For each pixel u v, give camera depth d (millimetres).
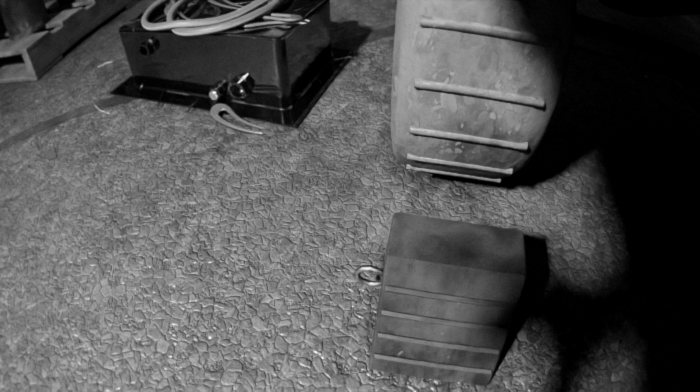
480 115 433
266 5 779
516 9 352
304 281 561
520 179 692
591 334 480
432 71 408
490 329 417
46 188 702
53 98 955
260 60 770
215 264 581
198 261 585
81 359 466
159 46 830
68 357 466
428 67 406
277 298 542
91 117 868
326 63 968
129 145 783
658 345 450
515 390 440
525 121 423
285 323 516
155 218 644
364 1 1299
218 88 844
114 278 561
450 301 420
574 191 669
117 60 1075
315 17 836
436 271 413
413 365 457
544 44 357
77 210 659
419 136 484
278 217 642
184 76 869
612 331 479
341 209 651
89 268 573
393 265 420
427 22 374
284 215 645
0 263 571
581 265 561
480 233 434
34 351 465
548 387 437
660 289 515
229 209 655
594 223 617
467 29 369
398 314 434
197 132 802
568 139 773
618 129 805
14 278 551
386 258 420
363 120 815
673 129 819
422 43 394
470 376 447
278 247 602
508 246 420
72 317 511
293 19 752
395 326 444
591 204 647
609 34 518
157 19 848
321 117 824
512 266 402
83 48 1181
